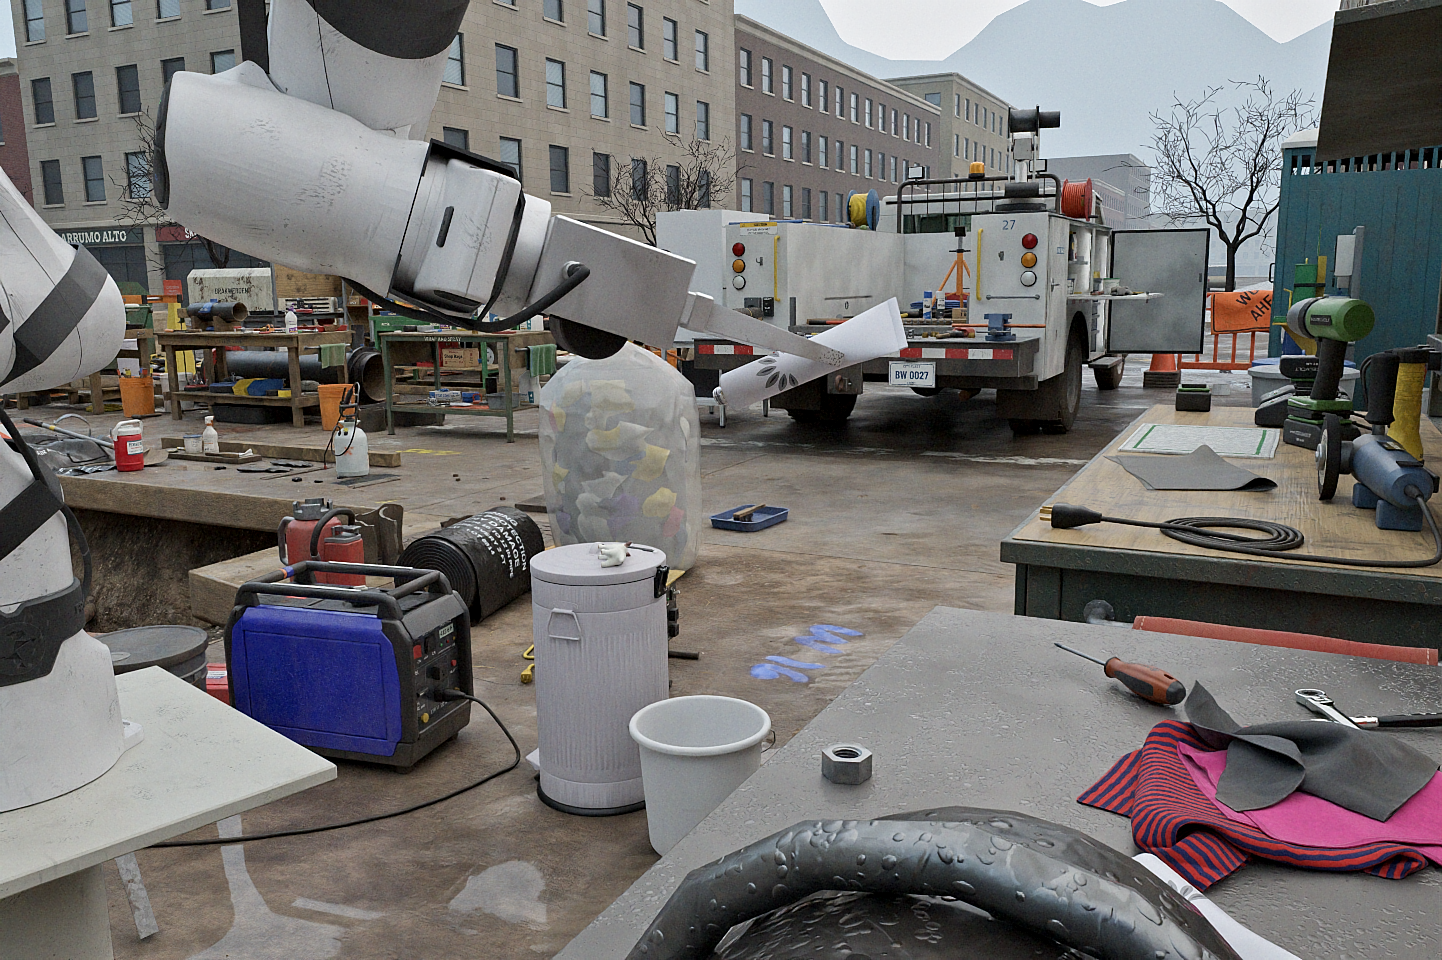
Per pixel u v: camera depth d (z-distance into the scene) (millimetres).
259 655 2821
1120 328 9700
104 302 835
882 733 837
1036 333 7384
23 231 783
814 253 8540
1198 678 942
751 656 3602
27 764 777
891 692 920
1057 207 9759
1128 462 1895
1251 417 2479
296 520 3600
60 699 799
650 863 2330
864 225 9903
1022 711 876
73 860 707
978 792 739
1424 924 583
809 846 198
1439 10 1102
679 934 213
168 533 7227
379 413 9258
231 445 8104
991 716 867
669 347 627
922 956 176
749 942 199
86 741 816
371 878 2287
